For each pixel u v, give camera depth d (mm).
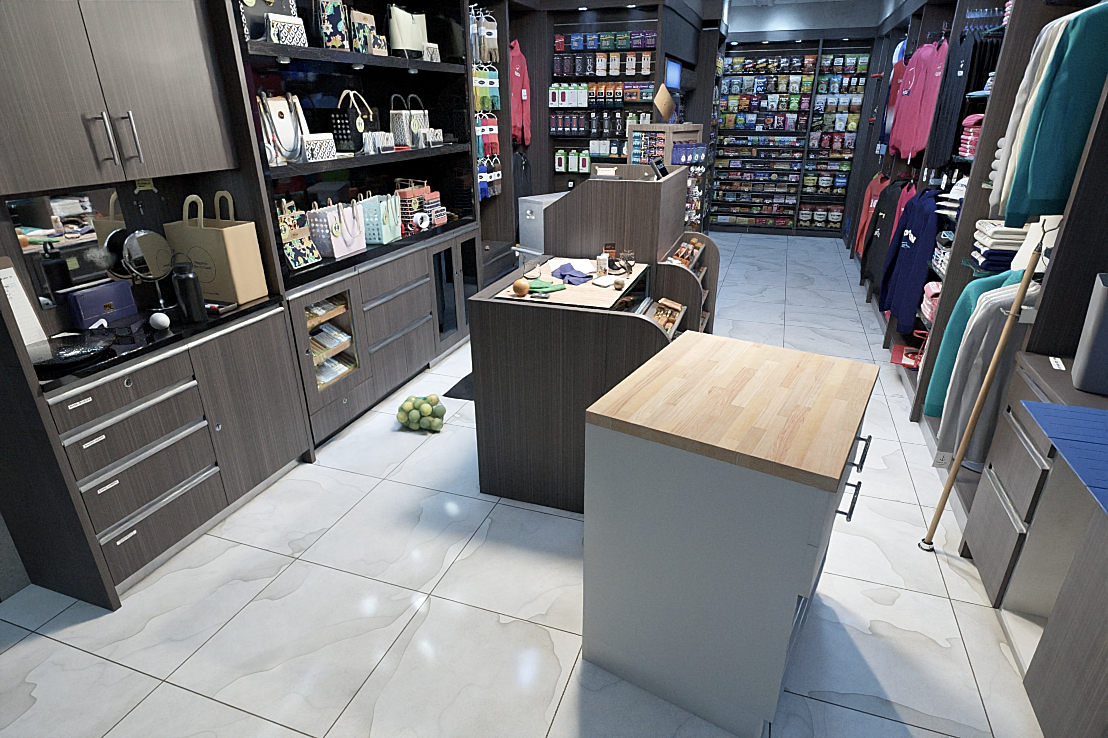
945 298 3268
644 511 1696
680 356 2041
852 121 7943
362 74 3807
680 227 3725
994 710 1870
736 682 1728
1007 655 2055
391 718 1855
